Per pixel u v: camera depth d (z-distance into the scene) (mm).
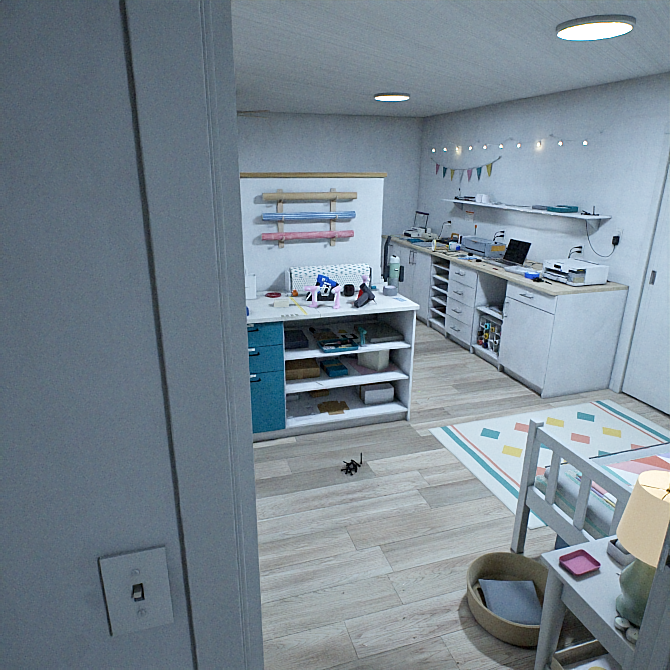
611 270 4156
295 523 2651
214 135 514
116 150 448
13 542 532
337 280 3773
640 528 1302
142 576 582
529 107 4911
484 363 4819
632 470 2204
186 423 536
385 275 4076
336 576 2309
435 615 2111
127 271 482
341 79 3922
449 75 3724
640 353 3986
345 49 2911
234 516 604
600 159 4162
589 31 2361
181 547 595
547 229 4825
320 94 4752
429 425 3660
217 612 626
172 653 640
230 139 594
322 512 2736
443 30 2493
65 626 582
